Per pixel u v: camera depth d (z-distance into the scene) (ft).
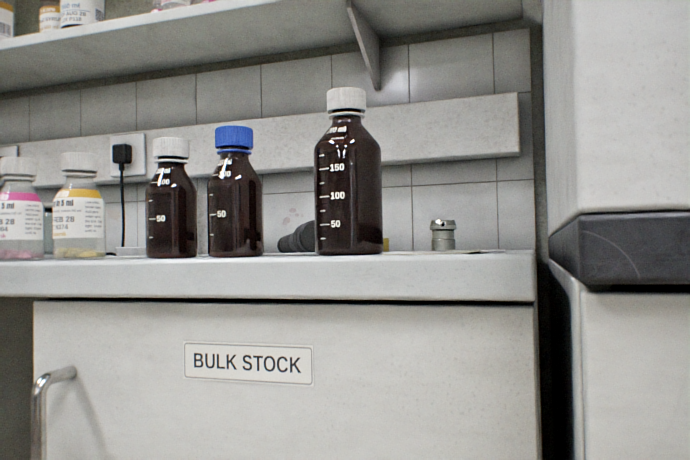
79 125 4.178
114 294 1.486
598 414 0.939
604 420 0.936
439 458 1.248
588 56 0.919
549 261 2.952
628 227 0.895
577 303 1.010
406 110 3.235
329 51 3.596
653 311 0.916
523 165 3.180
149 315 1.496
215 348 1.430
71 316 1.577
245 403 1.401
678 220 0.873
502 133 3.064
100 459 1.536
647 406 0.916
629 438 0.924
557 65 1.454
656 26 0.888
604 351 0.938
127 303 1.519
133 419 1.505
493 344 1.217
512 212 3.194
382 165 3.416
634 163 0.894
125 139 3.812
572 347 1.164
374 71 3.339
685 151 0.872
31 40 3.458
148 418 1.490
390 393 1.286
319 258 1.310
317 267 1.306
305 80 3.612
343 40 3.494
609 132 0.906
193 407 1.448
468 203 3.272
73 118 4.197
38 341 1.613
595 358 0.942
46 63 3.803
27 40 3.468
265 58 3.738
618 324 0.932
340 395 1.323
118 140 3.830
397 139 3.248
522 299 1.166
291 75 3.644
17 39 3.493
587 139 0.917
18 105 4.369
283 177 3.647
